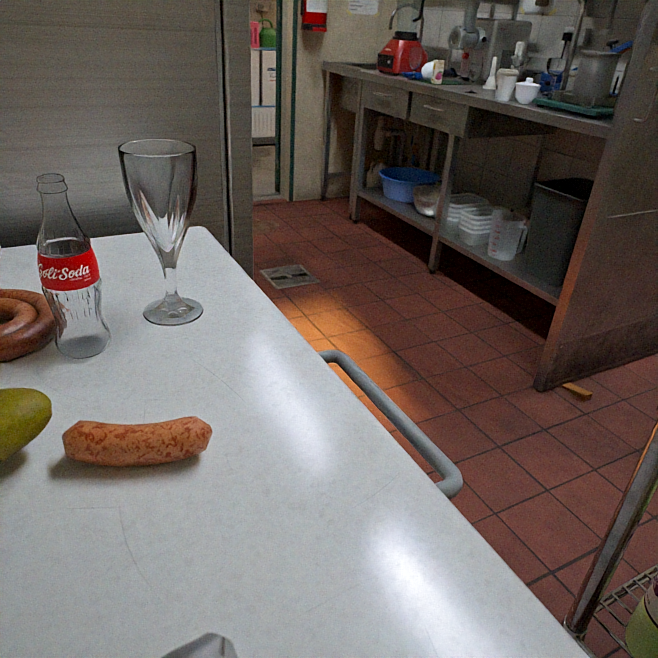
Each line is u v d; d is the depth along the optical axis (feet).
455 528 1.266
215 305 2.135
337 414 1.600
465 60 9.174
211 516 1.257
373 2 11.205
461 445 5.656
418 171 11.041
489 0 8.250
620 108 4.993
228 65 2.852
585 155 8.699
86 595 1.075
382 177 10.477
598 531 4.789
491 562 1.192
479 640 1.041
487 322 7.990
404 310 8.170
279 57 11.501
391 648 1.019
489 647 1.030
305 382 1.729
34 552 1.151
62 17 2.417
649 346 7.245
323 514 1.280
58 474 1.341
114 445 1.316
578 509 4.995
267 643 1.014
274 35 16.263
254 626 1.040
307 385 1.715
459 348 7.317
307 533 1.231
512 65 8.731
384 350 7.169
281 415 1.582
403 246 10.427
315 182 12.544
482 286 9.060
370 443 1.500
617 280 6.148
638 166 5.367
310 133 11.924
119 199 2.891
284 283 8.748
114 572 1.122
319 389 1.701
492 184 10.581
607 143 5.169
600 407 6.355
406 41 9.420
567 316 6.023
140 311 2.062
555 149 9.171
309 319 7.773
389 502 1.323
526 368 6.984
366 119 10.352
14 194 2.654
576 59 8.521
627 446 5.787
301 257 9.692
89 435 1.317
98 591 1.084
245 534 1.220
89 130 2.674
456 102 8.001
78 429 1.325
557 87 8.168
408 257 9.967
